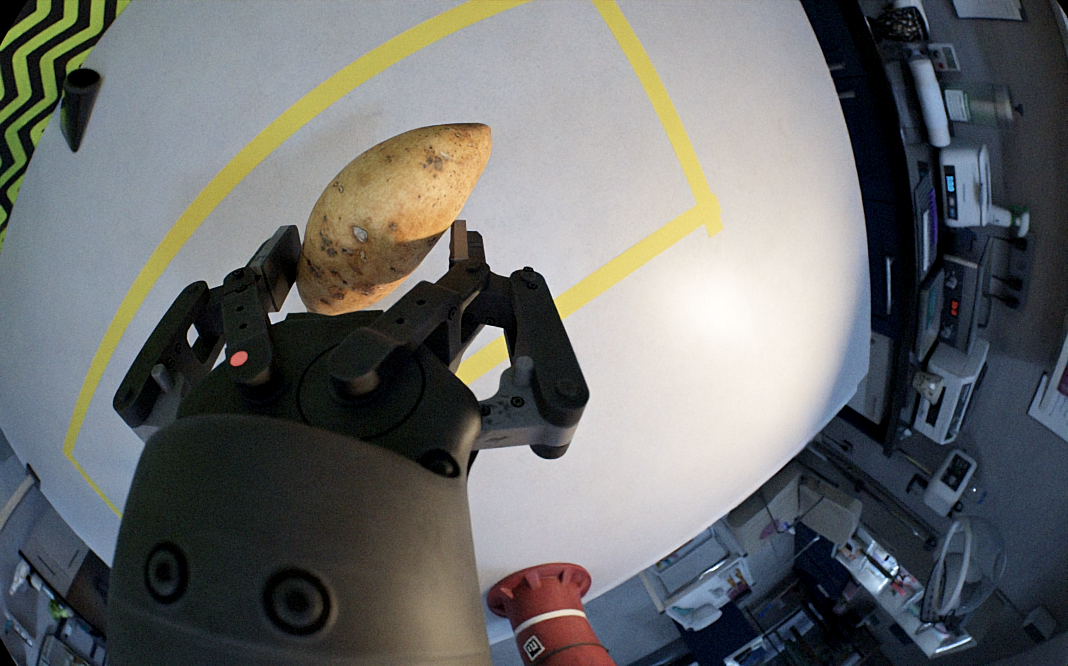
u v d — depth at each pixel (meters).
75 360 0.224
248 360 0.065
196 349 0.093
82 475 0.263
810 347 0.548
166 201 0.232
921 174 0.436
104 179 0.182
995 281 0.519
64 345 0.209
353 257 0.119
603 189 0.360
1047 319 0.323
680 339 0.456
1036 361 0.396
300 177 0.278
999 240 0.451
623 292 0.410
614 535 0.581
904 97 0.359
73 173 0.150
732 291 0.452
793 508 1.629
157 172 0.215
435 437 0.072
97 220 0.194
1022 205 0.315
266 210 0.278
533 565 0.559
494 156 0.322
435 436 0.072
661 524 0.608
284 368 0.075
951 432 0.662
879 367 0.836
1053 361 0.295
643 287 0.414
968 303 0.503
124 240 0.222
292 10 0.203
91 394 0.248
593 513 0.541
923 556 1.097
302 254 0.123
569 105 0.318
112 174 0.186
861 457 1.736
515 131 0.317
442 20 0.254
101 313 0.231
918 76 0.321
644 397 0.476
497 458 0.451
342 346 0.074
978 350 0.568
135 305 0.251
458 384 0.084
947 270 0.537
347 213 0.108
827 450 2.113
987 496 0.691
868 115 0.443
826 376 0.599
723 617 2.398
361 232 0.115
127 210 0.212
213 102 0.214
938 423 0.718
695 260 0.419
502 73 0.291
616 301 0.412
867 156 0.515
